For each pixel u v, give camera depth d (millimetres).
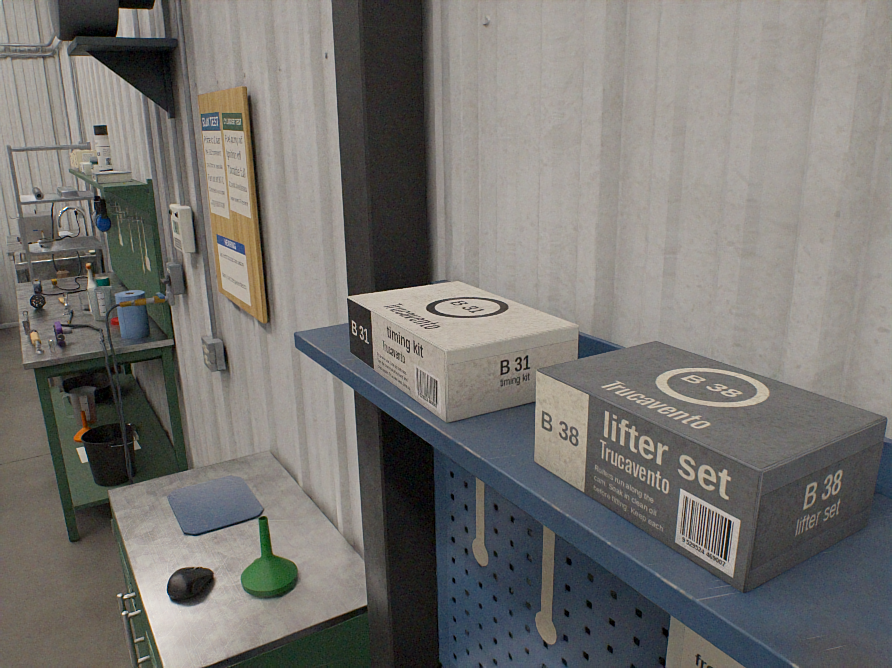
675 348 580
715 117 630
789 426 429
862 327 548
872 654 351
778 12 561
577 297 802
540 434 549
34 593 2849
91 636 2602
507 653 1013
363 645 1424
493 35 882
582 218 773
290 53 1472
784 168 582
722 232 637
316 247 1524
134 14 2684
